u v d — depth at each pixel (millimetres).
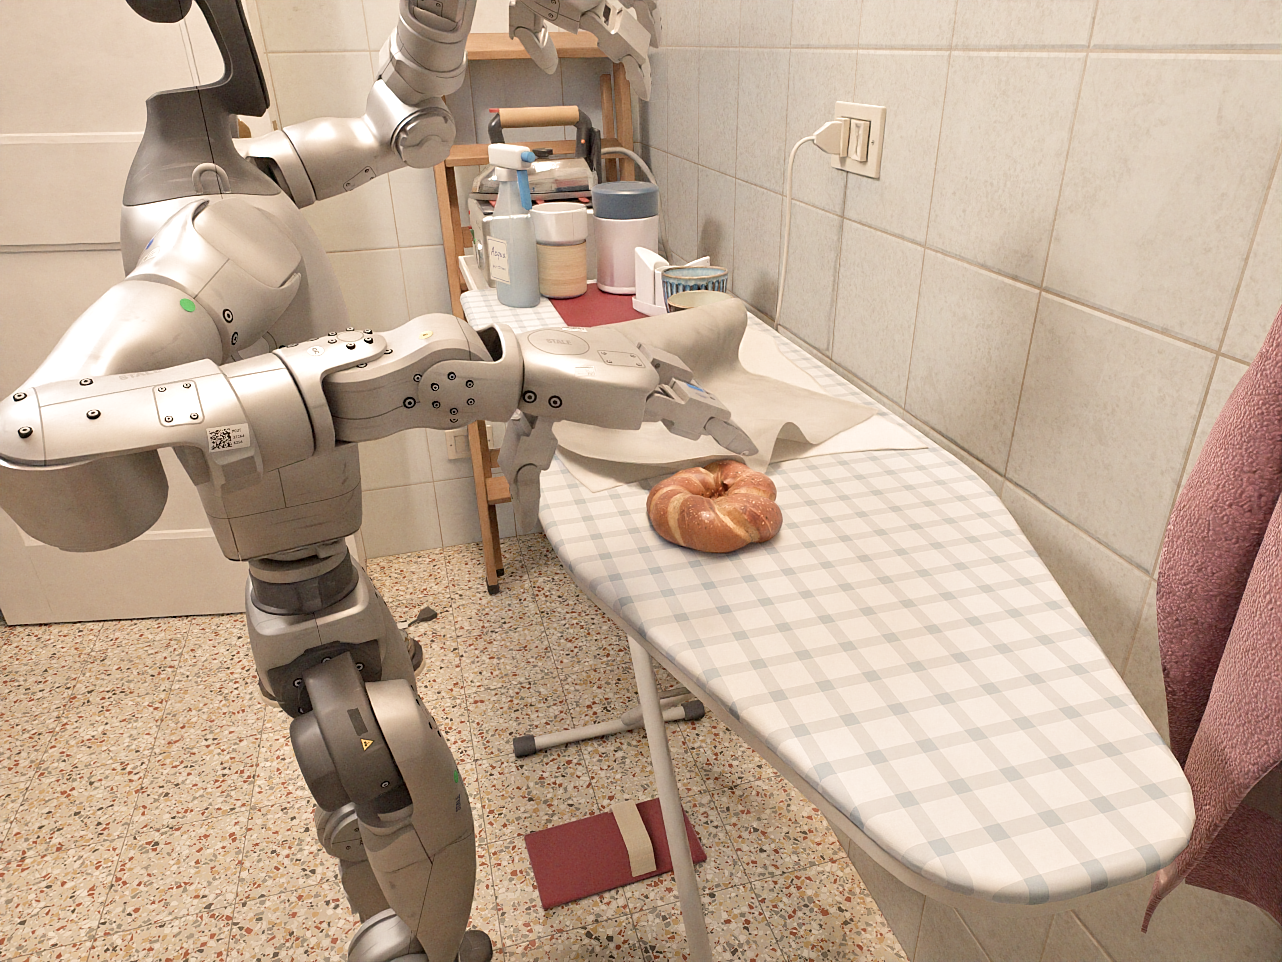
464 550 2360
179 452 439
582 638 2004
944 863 405
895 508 705
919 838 417
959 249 940
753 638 556
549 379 503
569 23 690
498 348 538
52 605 2065
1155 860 407
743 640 555
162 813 1573
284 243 588
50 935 1365
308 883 1436
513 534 2418
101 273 1732
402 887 831
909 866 413
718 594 601
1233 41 614
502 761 1668
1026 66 808
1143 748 466
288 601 784
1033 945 993
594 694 1833
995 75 849
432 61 757
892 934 1336
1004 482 922
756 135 1405
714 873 1437
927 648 544
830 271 1228
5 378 1816
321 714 751
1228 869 685
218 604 2094
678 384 546
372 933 909
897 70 1005
